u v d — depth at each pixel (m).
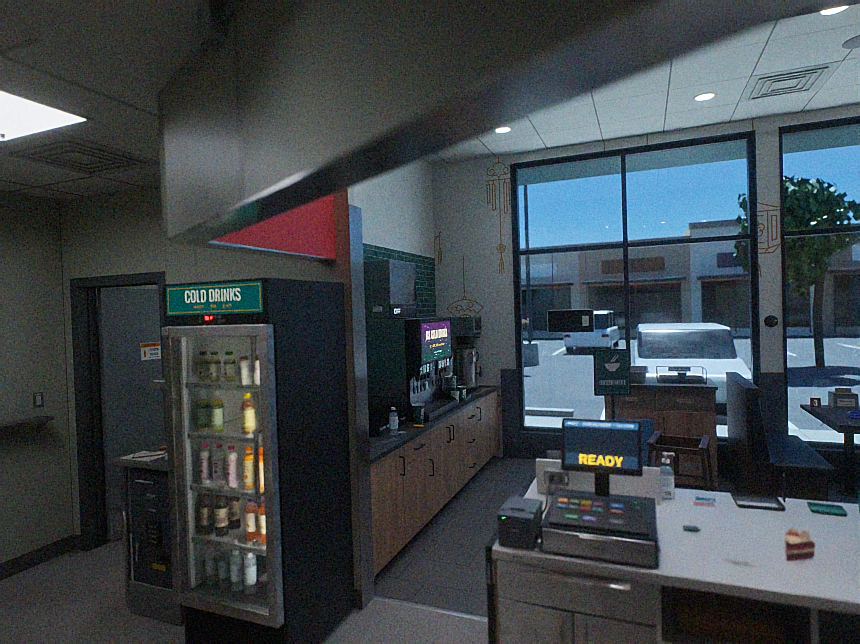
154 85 2.129
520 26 0.711
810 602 1.643
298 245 2.823
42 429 3.939
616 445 2.140
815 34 3.596
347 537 3.085
